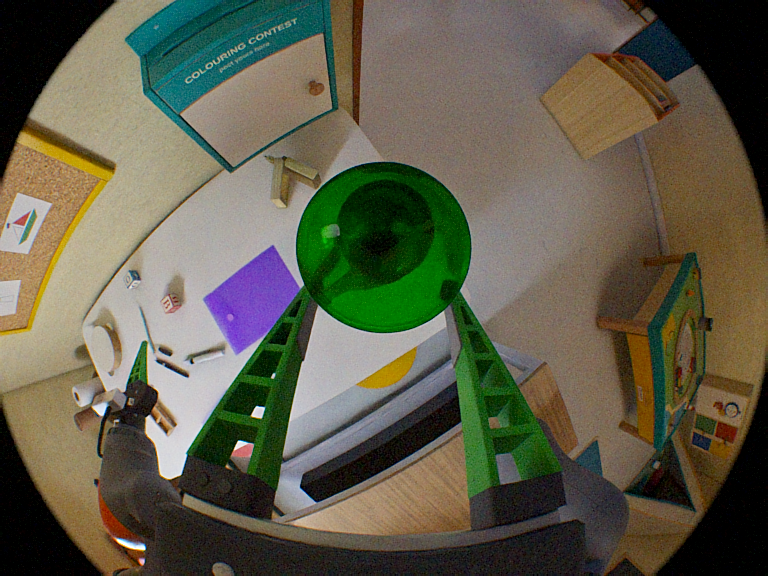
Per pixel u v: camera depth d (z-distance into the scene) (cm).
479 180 117.3
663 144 98.6
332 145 60.5
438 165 115.8
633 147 126.9
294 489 99.6
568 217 121.5
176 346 58.6
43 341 37.9
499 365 9.5
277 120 40.2
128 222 47.3
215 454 7.1
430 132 115.2
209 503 5.4
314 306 13.0
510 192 118.6
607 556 18.0
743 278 47.5
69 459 39.9
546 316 121.4
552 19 121.0
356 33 38.5
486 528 5.3
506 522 5.3
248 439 8.2
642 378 96.3
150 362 57.9
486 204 117.8
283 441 8.5
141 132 30.0
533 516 5.4
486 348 10.4
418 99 114.4
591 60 67.3
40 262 24.1
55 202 20.8
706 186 68.3
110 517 12.9
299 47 26.1
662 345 77.5
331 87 39.3
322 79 35.8
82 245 36.8
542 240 120.4
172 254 58.0
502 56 117.4
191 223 58.3
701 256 88.0
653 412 89.9
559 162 120.7
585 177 122.3
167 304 54.6
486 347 10.4
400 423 98.5
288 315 11.5
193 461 5.9
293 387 10.0
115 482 17.0
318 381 61.6
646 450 136.8
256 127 38.5
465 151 116.6
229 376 60.0
